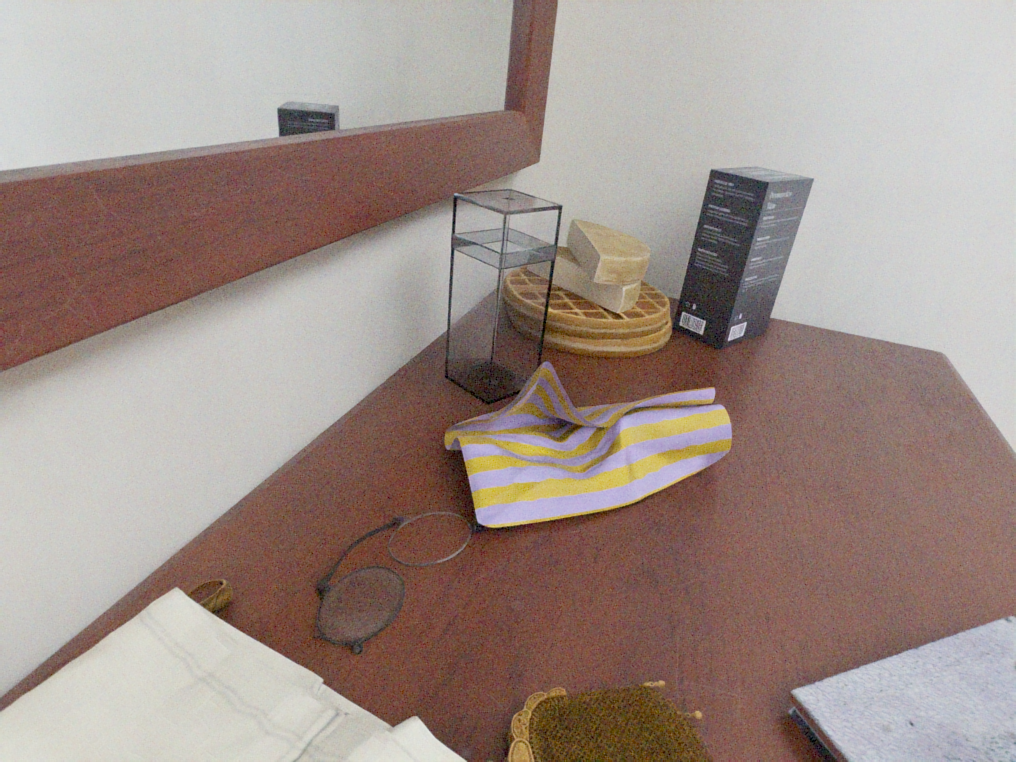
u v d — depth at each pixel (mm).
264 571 321
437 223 559
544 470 381
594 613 318
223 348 337
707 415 419
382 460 415
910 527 408
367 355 494
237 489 378
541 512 369
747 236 588
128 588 314
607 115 752
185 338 310
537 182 814
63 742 228
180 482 330
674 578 346
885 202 696
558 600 323
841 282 745
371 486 390
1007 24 601
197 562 321
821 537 390
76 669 248
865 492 439
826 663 305
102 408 274
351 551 339
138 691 248
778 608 334
